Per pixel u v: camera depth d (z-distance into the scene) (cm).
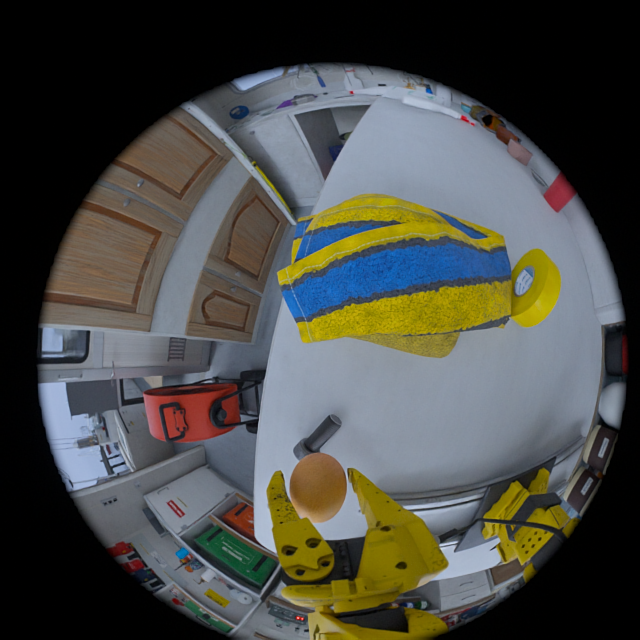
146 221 26.7
